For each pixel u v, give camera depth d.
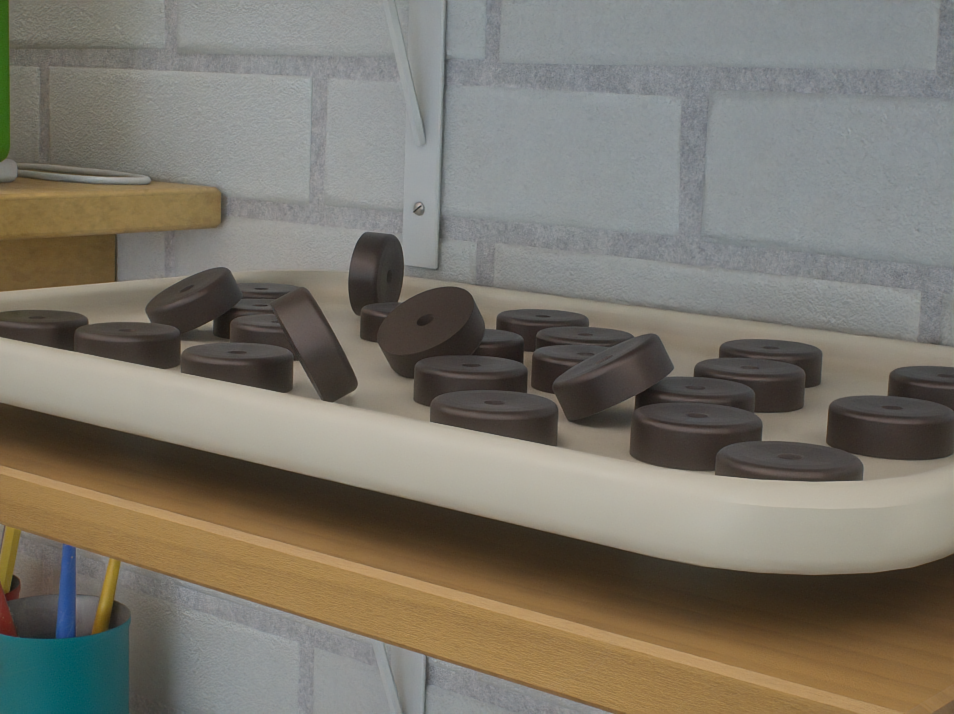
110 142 0.973
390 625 0.457
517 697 0.829
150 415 0.526
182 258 0.945
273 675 0.936
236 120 0.906
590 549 0.487
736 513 0.401
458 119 0.813
